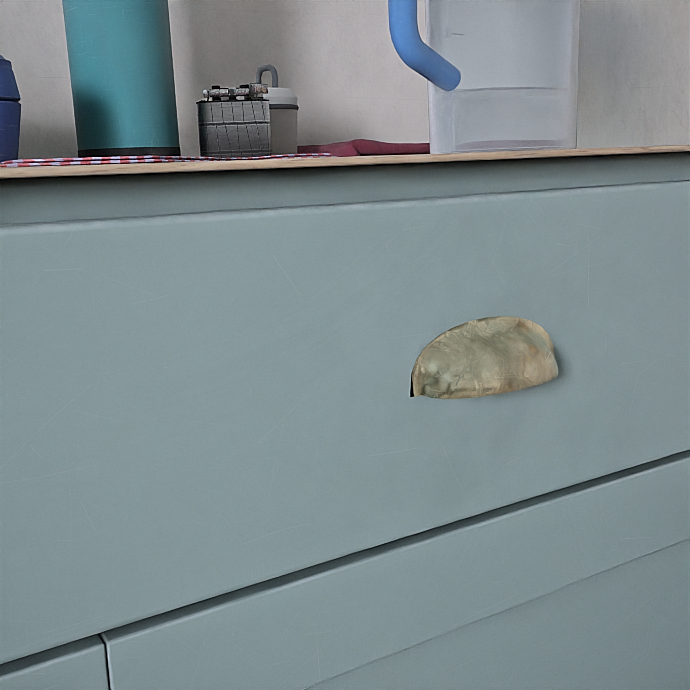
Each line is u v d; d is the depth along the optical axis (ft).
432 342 1.488
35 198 1.171
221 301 1.269
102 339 1.184
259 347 1.313
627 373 1.767
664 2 3.660
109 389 1.199
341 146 2.354
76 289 1.156
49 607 1.200
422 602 1.561
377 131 3.007
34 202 1.171
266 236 1.292
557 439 1.687
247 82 2.728
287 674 1.427
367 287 1.401
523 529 1.671
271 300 1.312
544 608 1.769
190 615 1.321
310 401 1.375
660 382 1.826
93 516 1.214
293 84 2.813
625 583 1.896
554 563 1.732
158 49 2.079
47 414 1.160
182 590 1.305
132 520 1.246
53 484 1.178
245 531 1.347
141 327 1.211
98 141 2.070
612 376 1.744
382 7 2.946
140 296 1.203
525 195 1.554
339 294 1.375
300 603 1.420
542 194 1.575
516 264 1.564
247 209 1.305
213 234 1.247
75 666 1.231
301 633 1.430
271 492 1.362
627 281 1.726
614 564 1.831
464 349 1.490
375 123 2.998
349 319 1.391
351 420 1.422
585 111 3.514
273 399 1.339
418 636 1.568
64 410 1.171
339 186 1.417
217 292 1.263
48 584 1.195
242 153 2.194
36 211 1.174
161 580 1.284
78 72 2.060
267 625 1.392
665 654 2.010
